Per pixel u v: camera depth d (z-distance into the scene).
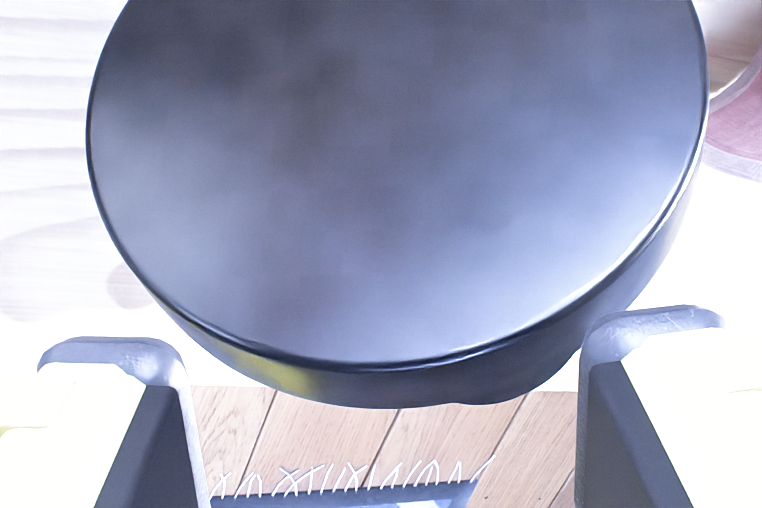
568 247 0.127
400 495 1.606
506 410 1.556
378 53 0.142
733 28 0.213
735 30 0.214
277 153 0.138
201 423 1.409
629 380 0.103
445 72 0.139
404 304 0.127
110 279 0.211
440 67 0.140
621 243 0.126
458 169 0.133
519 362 0.129
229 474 1.480
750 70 0.218
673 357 0.103
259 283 0.131
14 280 0.205
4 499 0.091
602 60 0.136
